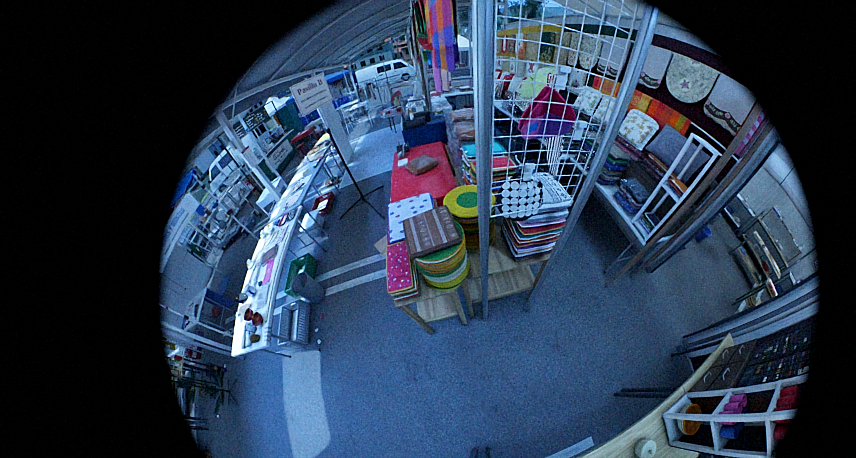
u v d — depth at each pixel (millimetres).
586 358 1662
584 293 1945
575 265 2089
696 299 1927
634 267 2102
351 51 2302
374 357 1636
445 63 313
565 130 461
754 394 341
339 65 2675
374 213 2440
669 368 1568
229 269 2095
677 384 1482
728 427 362
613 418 1407
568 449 1313
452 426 1414
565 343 1726
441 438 1364
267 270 1174
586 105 1526
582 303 1897
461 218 939
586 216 2442
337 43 1327
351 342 1683
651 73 735
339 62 2594
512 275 1677
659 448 673
